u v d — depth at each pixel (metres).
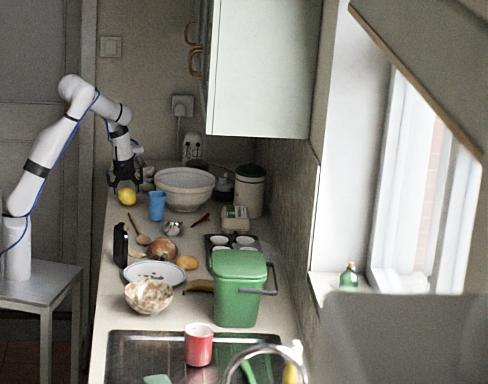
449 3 1.883
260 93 3.147
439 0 1.942
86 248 4.673
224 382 2.378
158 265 3.497
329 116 2.927
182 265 3.496
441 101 1.903
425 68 2.018
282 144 3.731
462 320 1.157
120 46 4.369
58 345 4.804
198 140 4.271
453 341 1.110
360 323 1.132
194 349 2.914
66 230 4.948
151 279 3.405
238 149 4.580
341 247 3.072
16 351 4.728
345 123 2.938
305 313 3.099
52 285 3.656
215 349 3.037
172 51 4.404
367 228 3.057
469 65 1.750
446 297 1.207
